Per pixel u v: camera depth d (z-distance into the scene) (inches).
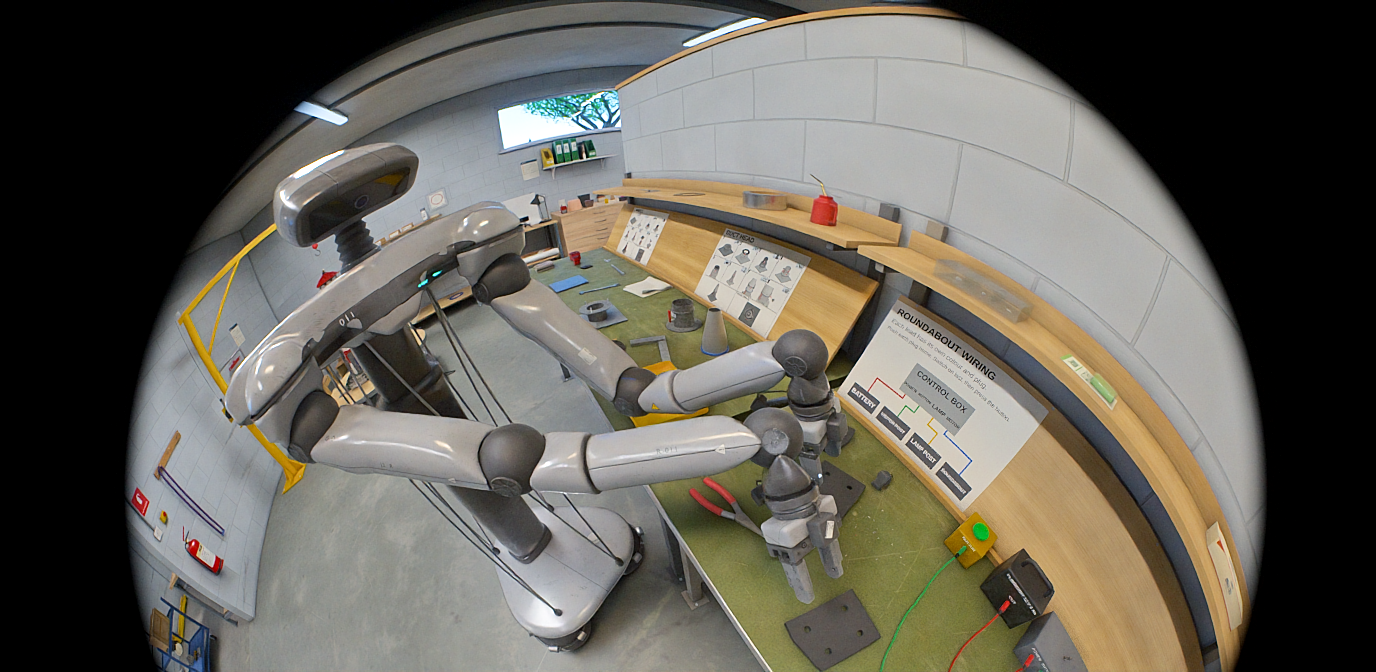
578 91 76.72
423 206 91.20
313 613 49.19
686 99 27.34
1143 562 10.42
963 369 22.33
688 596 55.61
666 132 36.25
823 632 19.70
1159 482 6.88
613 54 52.30
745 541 24.01
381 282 12.08
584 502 66.81
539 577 46.81
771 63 14.65
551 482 16.18
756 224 37.09
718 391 20.72
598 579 46.66
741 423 16.36
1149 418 8.85
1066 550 16.63
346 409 13.14
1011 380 19.19
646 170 48.30
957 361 22.59
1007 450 20.46
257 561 54.09
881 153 17.15
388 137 46.05
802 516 16.46
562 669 48.63
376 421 13.21
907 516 24.52
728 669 48.65
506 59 32.28
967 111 7.44
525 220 113.61
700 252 44.23
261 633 41.40
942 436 24.89
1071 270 10.57
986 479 22.19
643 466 16.06
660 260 51.92
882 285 27.55
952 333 22.31
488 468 15.16
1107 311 9.51
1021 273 14.70
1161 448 8.28
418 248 13.25
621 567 48.02
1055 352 12.59
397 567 58.28
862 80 11.11
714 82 21.69
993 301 15.88
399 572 57.62
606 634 52.21
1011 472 20.40
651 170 47.10
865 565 22.49
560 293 50.98
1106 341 10.77
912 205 19.05
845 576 22.14
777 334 36.84
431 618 52.36
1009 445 20.27
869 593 21.30
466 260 16.49
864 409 30.42
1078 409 15.53
